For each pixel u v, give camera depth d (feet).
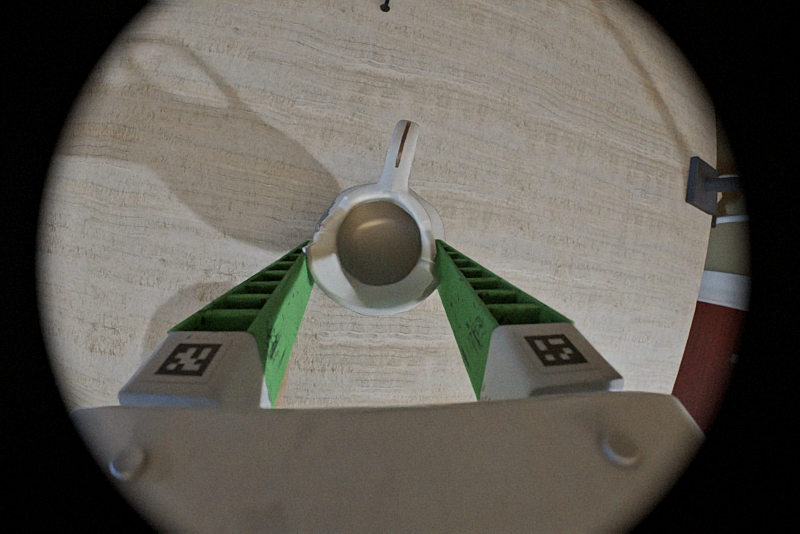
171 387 0.191
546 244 0.989
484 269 0.393
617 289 1.069
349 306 0.463
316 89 0.808
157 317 0.781
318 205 0.839
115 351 0.764
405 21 0.834
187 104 0.746
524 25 0.905
